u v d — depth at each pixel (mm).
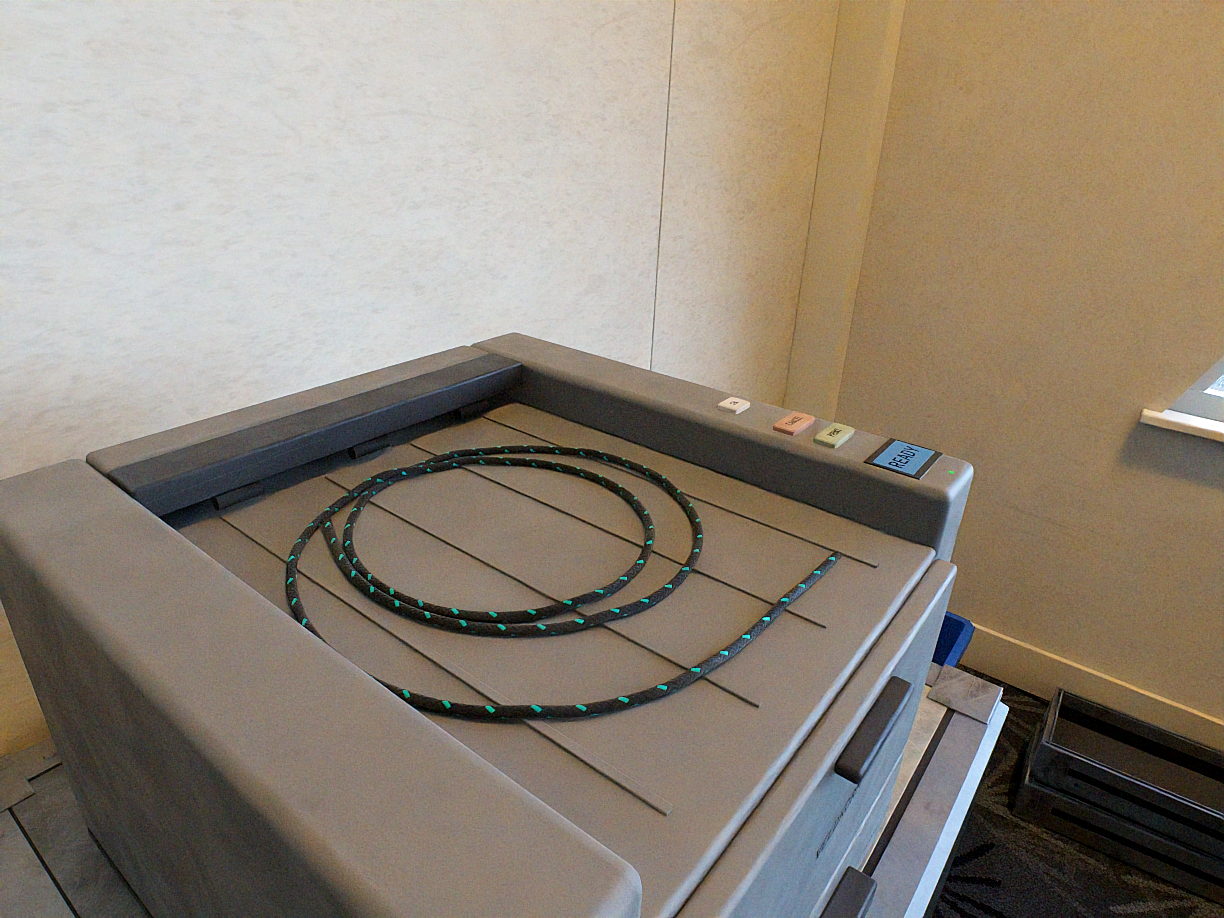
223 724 217
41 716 571
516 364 520
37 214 479
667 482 423
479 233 787
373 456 448
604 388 489
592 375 505
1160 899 1097
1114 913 1076
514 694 276
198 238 565
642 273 1041
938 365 1427
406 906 171
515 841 188
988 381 1380
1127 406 1254
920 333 1429
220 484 372
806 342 1503
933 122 1302
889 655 311
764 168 1227
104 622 255
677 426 460
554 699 275
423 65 675
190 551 297
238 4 538
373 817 192
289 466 400
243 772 203
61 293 504
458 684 279
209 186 561
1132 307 1206
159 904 347
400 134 678
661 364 1150
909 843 456
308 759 208
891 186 1378
